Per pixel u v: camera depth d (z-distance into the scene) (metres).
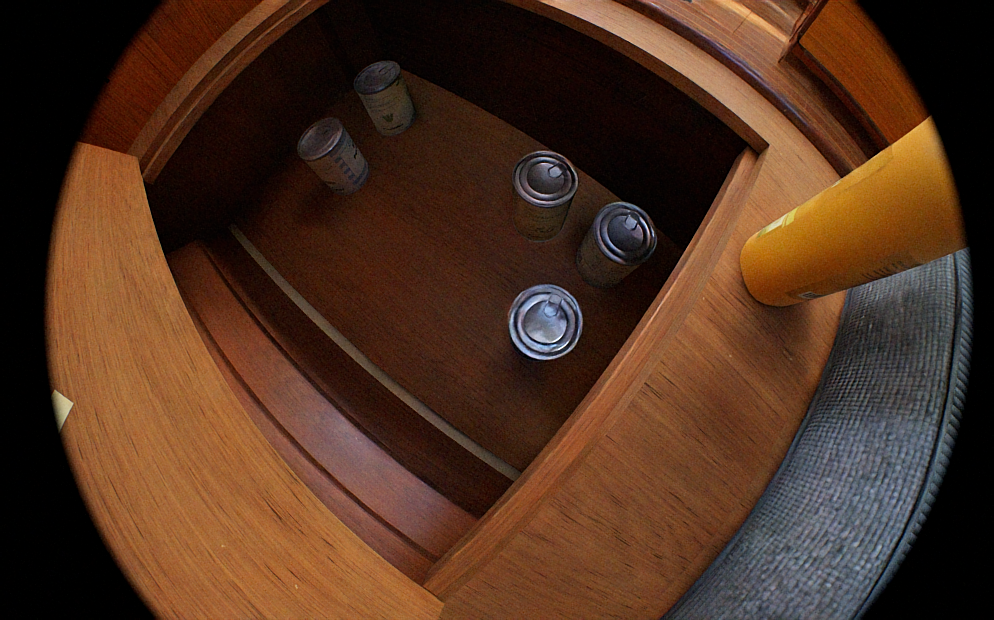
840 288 0.098
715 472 0.142
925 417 0.052
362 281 0.449
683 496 0.140
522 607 0.131
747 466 0.141
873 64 0.295
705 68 0.187
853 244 0.076
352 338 0.436
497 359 0.430
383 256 0.455
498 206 0.465
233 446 0.118
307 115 0.472
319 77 0.430
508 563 0.136
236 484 0.104
